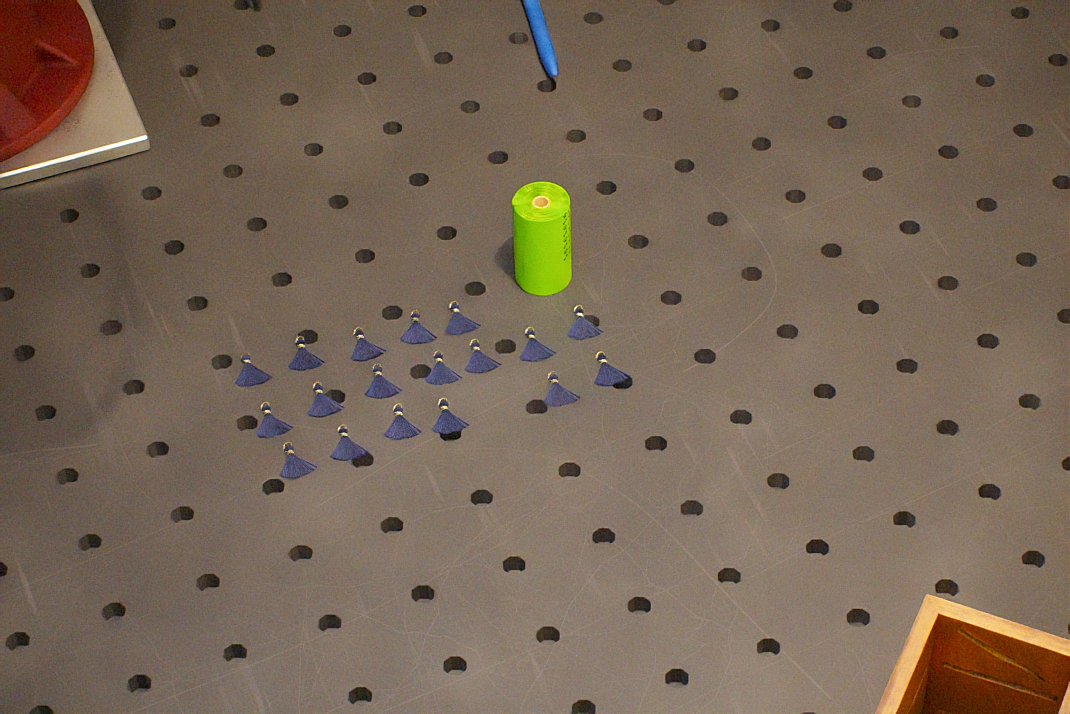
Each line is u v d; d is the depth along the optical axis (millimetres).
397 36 1684
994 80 1650
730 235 1558
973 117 1625
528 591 1381
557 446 1448
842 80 1650
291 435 1456
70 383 1485
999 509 1414
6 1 1583
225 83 1656
